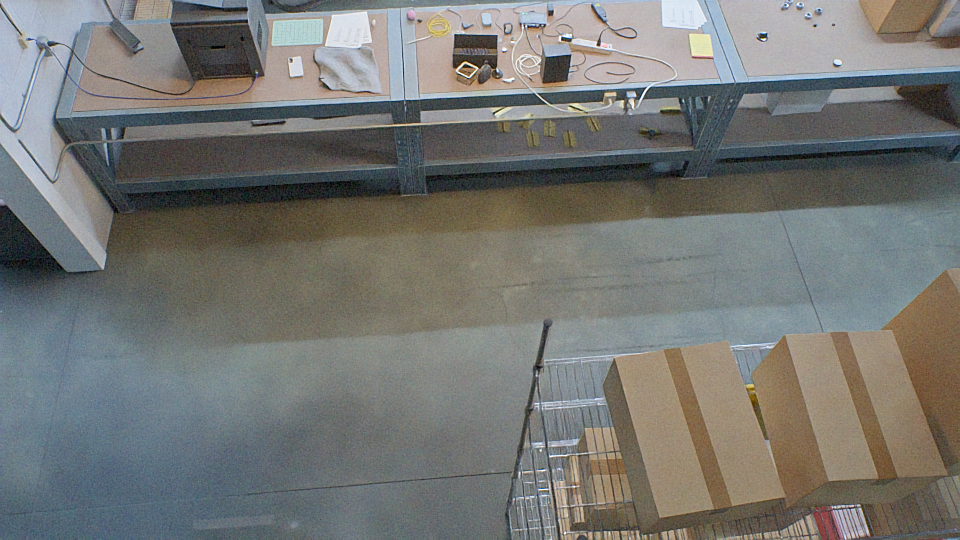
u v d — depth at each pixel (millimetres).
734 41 4441
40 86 3977
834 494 1895
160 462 3948
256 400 4140
